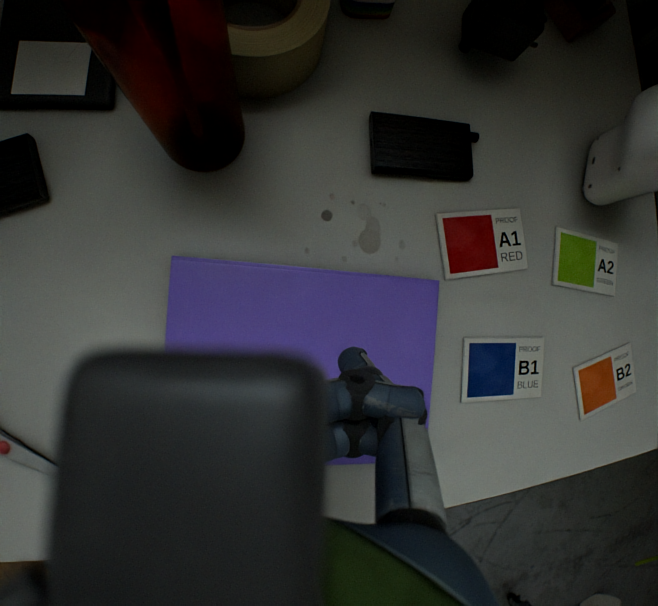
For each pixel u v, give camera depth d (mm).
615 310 327
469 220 284
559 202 310
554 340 308
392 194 271
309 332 246
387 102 270
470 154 275
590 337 319
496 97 294
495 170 293
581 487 1441
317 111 257
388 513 89
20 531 209
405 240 274
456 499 286
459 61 286
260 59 204
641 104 234
